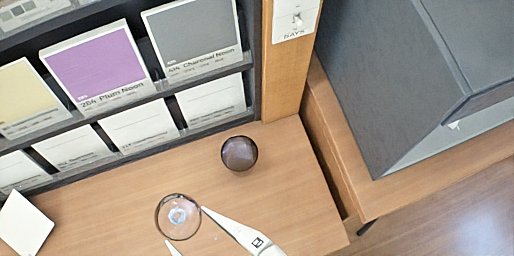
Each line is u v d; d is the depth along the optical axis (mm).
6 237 891
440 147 843
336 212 937
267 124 1011
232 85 889
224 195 954
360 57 695
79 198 952
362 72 709
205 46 700
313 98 922
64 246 912
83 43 582
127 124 862
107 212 941
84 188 960
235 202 948
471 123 860
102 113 722
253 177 967
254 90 849
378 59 629
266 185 961
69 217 936
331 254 1657
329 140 905
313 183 961
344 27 718
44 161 888
